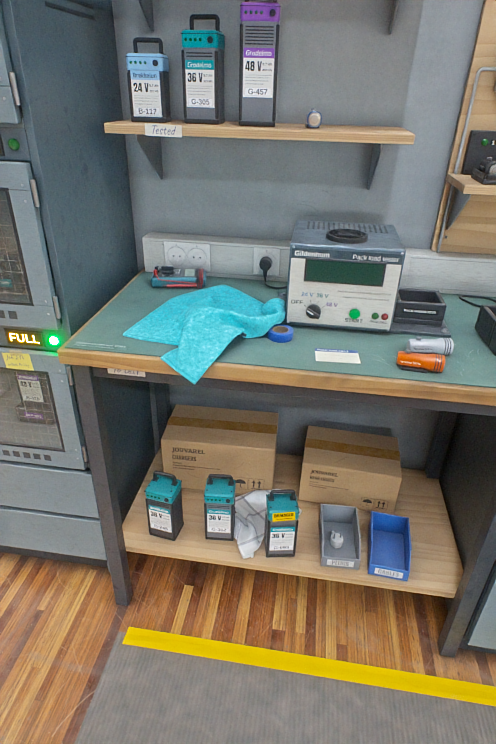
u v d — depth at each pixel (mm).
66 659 1343
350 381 943
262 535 1447
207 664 1336
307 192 1330
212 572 1592
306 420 1710
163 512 1373
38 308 1082
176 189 1378
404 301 1113
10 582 1545
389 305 1056
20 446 1306
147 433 1765
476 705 1264
